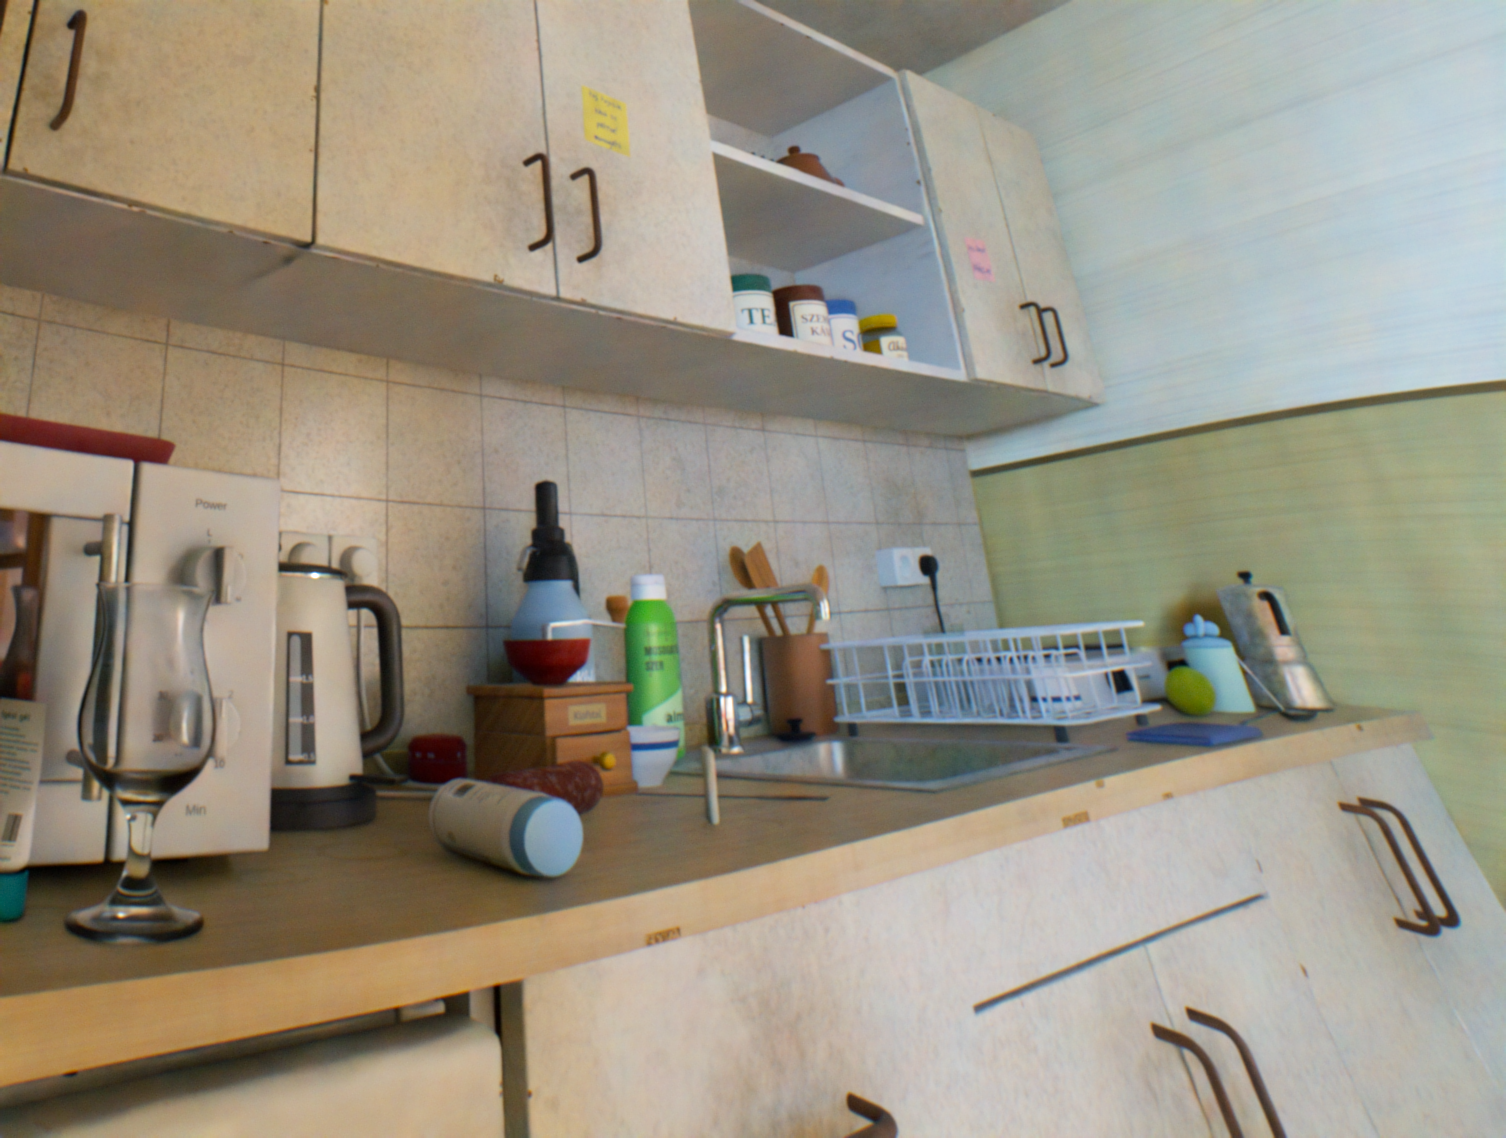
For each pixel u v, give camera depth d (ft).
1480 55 4.824
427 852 2.258
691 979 1.883
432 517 4.180
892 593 5.525
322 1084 1.415
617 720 3.167
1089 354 5.932
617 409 4.979
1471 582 4.369
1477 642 4.312
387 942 1.556
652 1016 1.805
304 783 2.594
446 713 3.818
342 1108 1.409
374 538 3.877
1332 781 3.749
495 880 1.974
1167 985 2.677
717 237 4.308
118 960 1.424
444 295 3.643
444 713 3.814
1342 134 5.229
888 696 5.125
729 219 5.425
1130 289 6.000
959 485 6.323
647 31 4.641
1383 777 4.011
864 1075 1.999
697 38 5.620
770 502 5.287
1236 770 3.228
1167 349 5.707
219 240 3.200
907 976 2.174
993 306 5.445
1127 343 5.919
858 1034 2.034
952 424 6.156
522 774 2.563
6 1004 1.256
